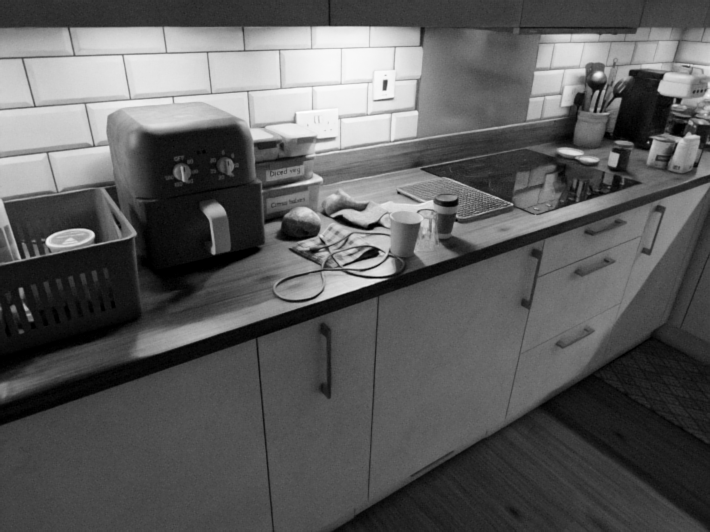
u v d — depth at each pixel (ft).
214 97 4.430
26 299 2.820
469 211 4.809
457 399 5.089
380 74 5.272
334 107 5.151
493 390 5.453
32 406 2.538
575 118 7.540
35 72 3.623
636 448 6.227
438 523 5.254
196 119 3.480
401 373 4.360
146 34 3.929
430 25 3.914
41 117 3.754
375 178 5.716
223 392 3.311
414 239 3.920
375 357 4.077
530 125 7.004
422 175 5.867
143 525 3.378
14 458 2.671
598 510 5.442
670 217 6.303
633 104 7.259
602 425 6.555
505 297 4.830
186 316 3.167
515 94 6.632
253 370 3.383
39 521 2.911
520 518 5.332
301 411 3.822
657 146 6.353
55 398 2.590
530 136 7.101
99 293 3.054
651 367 7.618
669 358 7.819
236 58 4.396
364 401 4.220
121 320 3.064
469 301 4.511
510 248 4.411
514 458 6.038
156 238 3.490
